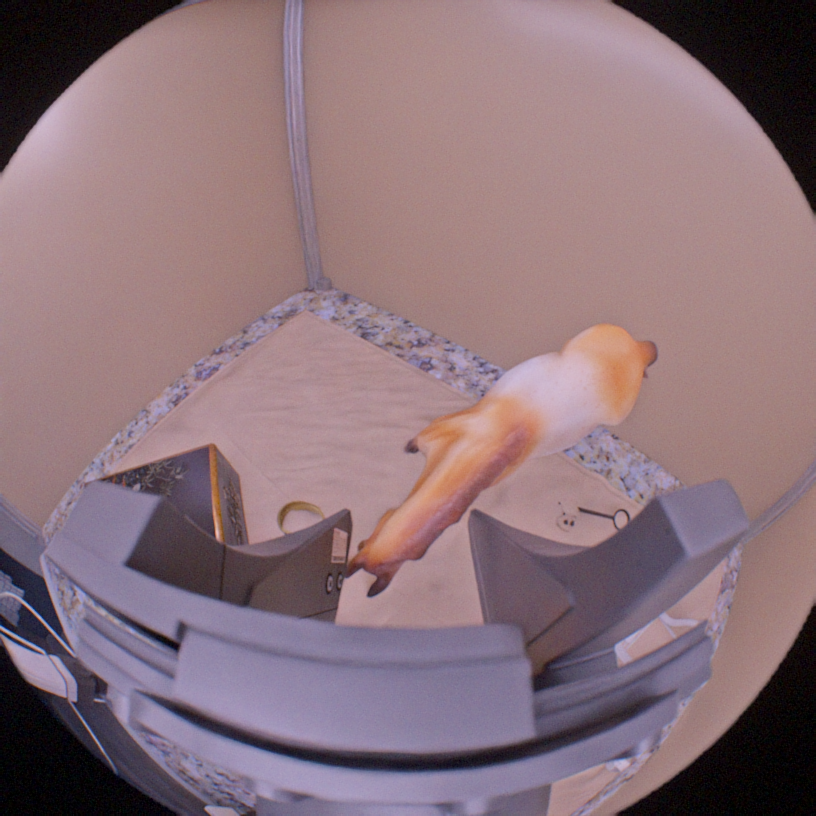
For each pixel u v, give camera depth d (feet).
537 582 0.204
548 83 0.692
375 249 2.037
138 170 0.959
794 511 0.577
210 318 2.010
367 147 1.481
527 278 1.512
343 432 1.733
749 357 0.799
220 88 0.942
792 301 0.412
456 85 0.931
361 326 2.271
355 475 1.582
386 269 2.103
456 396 1.881
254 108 1.239
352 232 2.049
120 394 1.622
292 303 2.476
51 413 1.139
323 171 1.788
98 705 1.203
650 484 1.488
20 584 1.205
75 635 0.756
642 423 1.518
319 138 1.586
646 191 0.800
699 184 0.570
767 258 0.460
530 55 0.602
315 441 1.698
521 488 1.527
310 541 0.284
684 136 0.452
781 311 0.511
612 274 1.180
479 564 0.379
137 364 1.660
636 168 0.758
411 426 1.756
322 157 1.700
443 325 2.123
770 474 0.852
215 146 1.257
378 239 1.960
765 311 0.609
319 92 1.282
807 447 0.512
